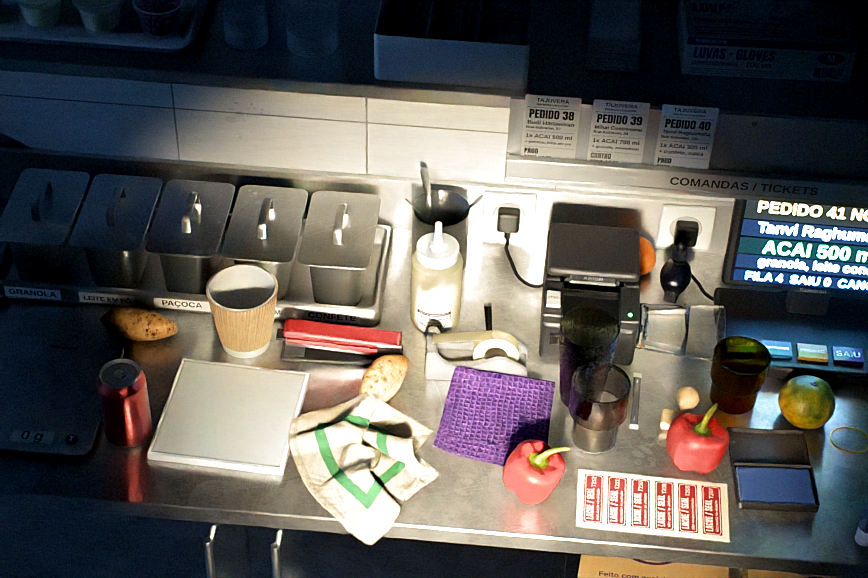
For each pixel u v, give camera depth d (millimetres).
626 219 2457
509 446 2164
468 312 2373
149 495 2094
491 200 2443
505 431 2180
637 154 2039
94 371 2236
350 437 2145
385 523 2069
